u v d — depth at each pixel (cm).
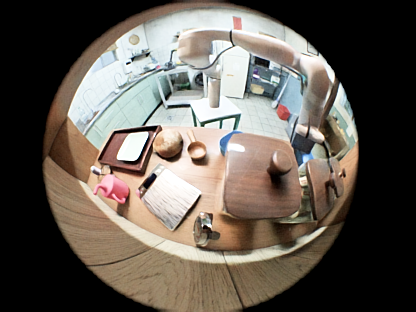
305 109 12.6
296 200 7.5
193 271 7.4
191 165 29.0
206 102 74.9
